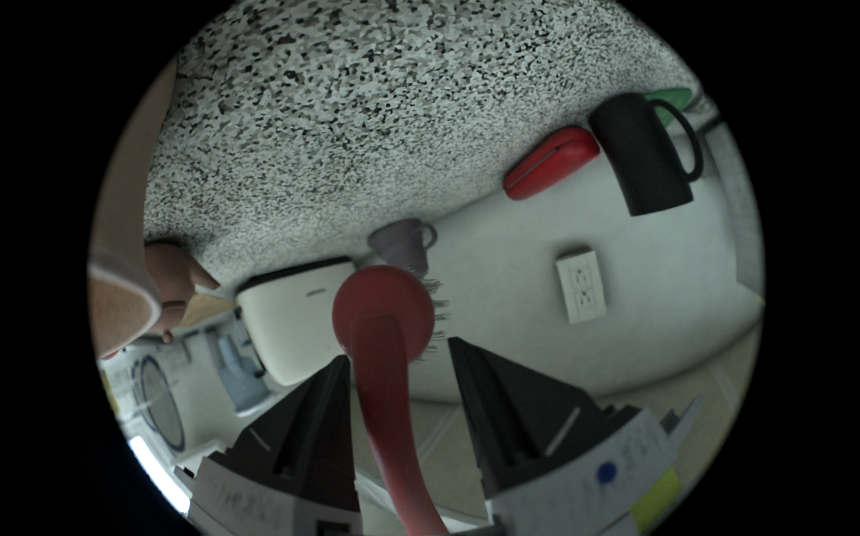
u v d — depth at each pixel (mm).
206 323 380
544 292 347
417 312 70
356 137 97
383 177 162
